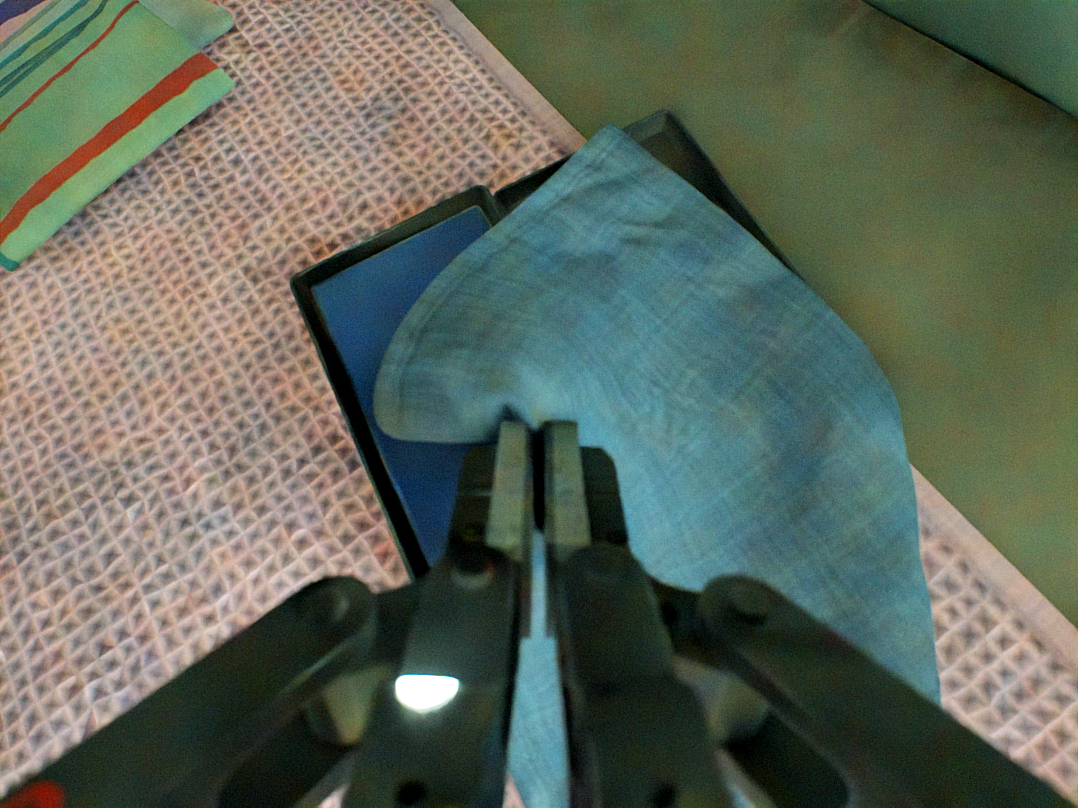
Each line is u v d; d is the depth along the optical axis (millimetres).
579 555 82
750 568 160
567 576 79
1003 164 199
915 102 210
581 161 184
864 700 64
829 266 192
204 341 201
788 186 204
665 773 52
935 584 156
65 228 223
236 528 179
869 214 197
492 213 196
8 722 166
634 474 148
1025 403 173
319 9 249
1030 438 169
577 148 213
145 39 229
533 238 173
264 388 193
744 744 78
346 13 246
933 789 56
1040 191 194
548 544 86
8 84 234
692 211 178
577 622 72
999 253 188
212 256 212
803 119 212
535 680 154
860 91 214
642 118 219
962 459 169
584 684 64
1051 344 177
